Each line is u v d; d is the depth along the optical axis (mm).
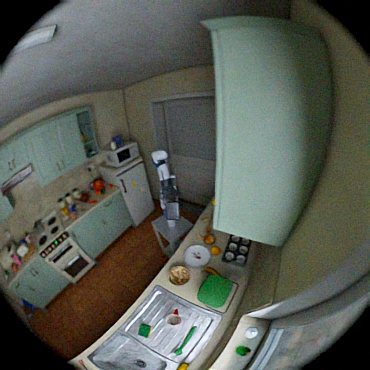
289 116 239
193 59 1067
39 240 868
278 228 393
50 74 405
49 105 969
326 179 211
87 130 1625
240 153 353
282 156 294
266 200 374
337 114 145
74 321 600
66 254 1100
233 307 562
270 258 483
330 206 174
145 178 2294
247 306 421
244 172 373
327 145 208
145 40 552
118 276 1477
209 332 429
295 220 345
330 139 194
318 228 201
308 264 182
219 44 222
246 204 419
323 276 110
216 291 558
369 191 60
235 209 452
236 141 342
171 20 361
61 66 411
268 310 260
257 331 289
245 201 416
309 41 95
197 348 331
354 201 96
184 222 1449
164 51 802
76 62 486
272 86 225
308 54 123
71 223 1215
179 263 897
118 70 1022
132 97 1992
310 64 137
